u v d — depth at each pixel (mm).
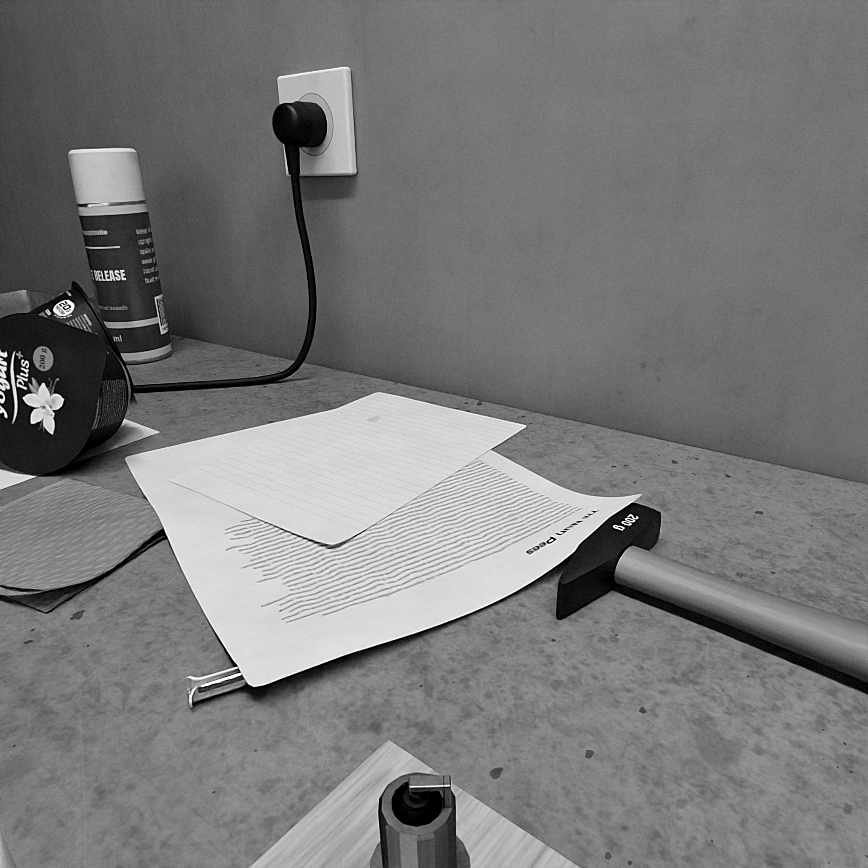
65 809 202
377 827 140
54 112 815
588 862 184
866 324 377
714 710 234
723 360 433
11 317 417
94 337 405
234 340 744
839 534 342
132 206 627
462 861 119
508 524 358
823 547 331
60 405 417
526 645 269
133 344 667
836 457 411
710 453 441
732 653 262
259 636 271
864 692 240
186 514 367
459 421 503
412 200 538
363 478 414
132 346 667
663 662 258
